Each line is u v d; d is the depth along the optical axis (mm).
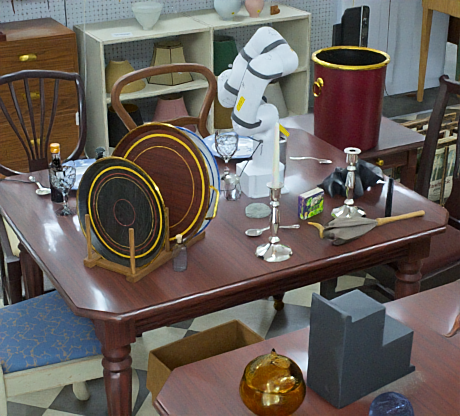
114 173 2405
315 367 1926
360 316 1834
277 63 2649
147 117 5483
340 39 5237
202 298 2344
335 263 2641
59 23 4817
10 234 3287
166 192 2518
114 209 2436
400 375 1991
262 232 2651
